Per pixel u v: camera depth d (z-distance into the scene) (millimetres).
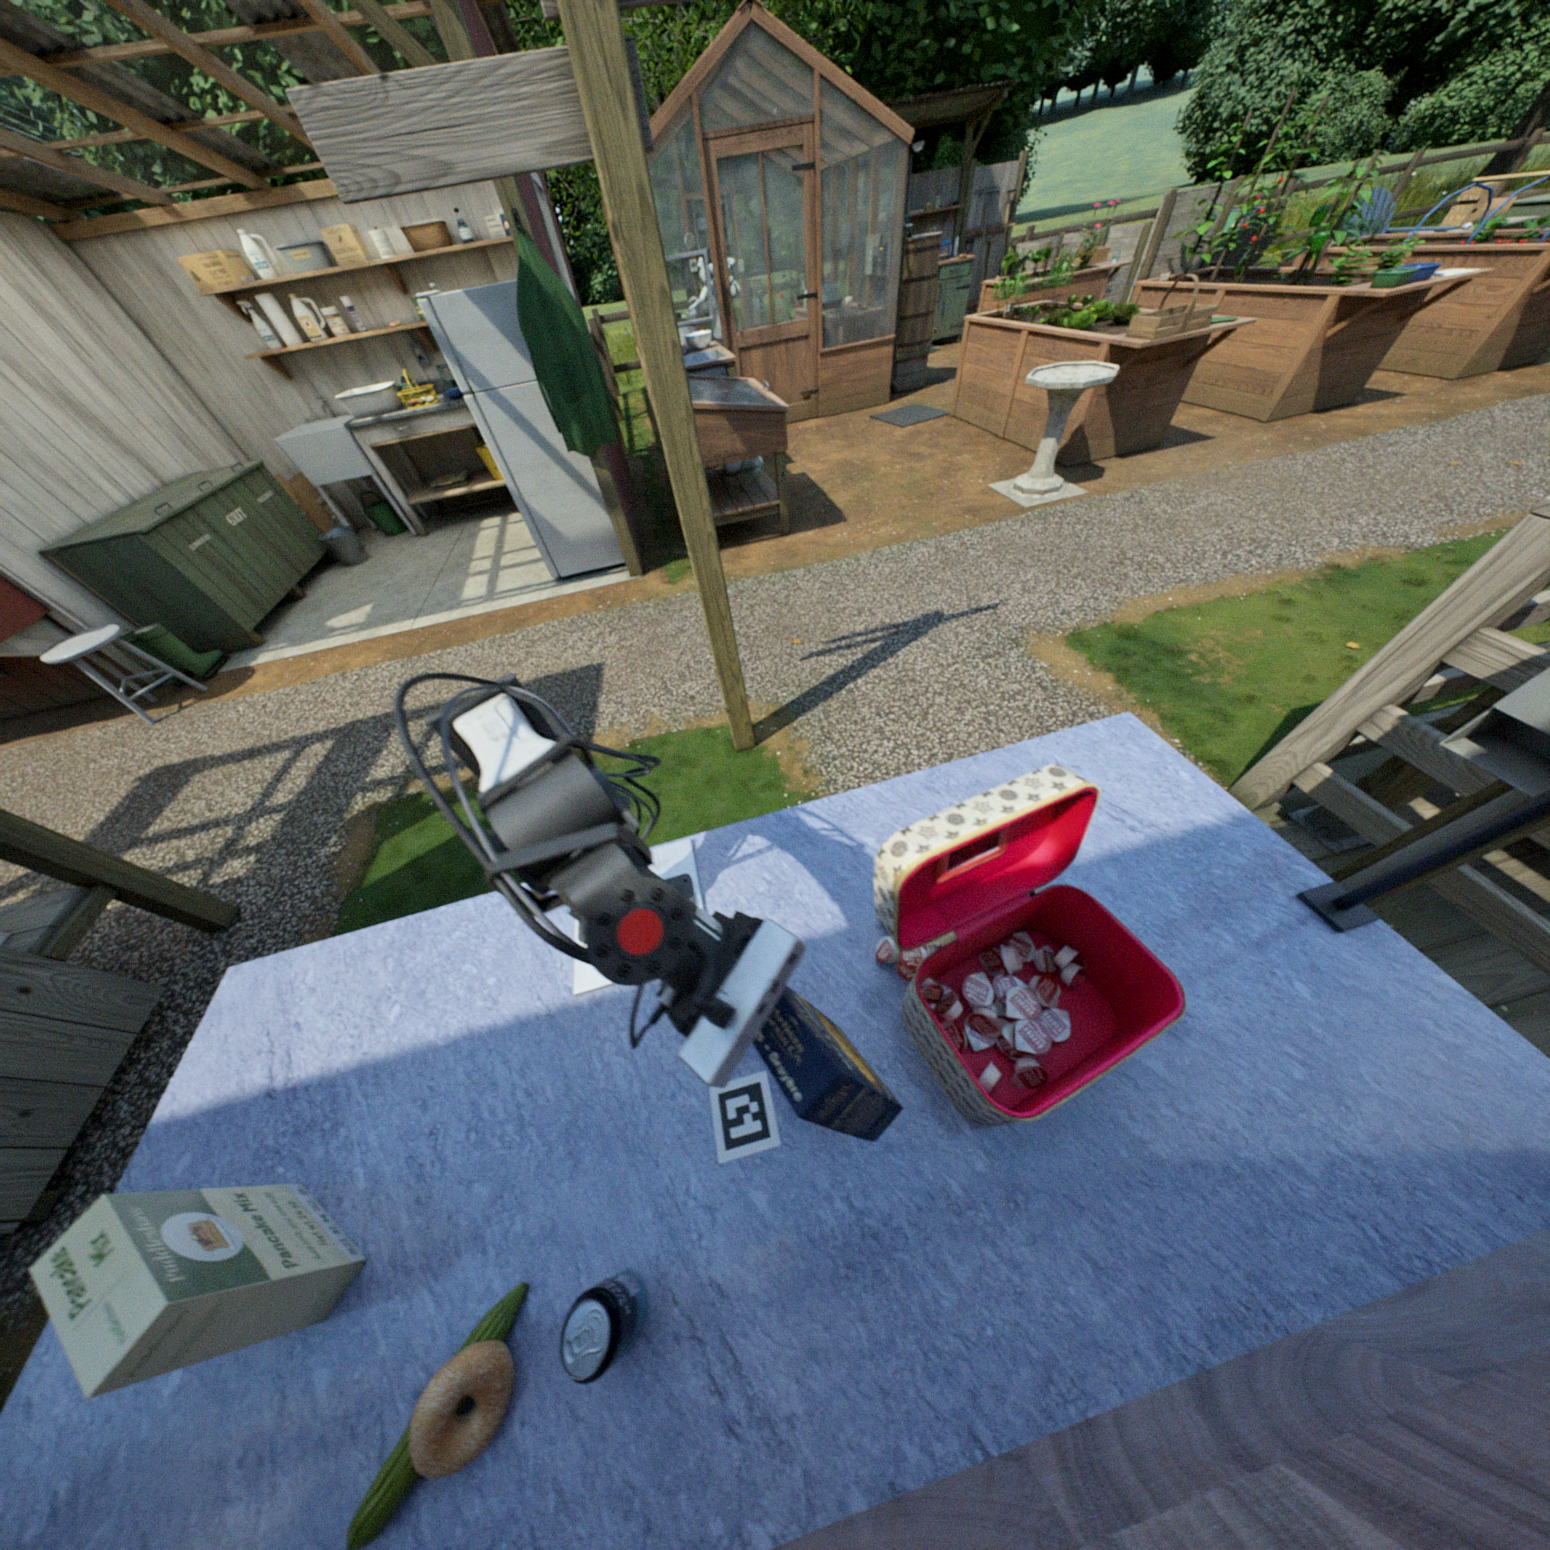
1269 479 3004
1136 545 2676
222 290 3207
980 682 2084
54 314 2904
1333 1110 530
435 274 3527
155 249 3172
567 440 2526
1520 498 2520
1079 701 1937
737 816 1765
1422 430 3200
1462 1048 551
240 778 2270
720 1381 456
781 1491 412
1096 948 602
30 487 2592
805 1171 550
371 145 794
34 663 2743
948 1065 523
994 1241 495
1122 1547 299
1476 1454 282
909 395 5384
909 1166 542
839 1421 433
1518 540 907
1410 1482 279
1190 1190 502
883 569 2844
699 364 3495
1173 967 643
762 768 1908
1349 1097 535
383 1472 425
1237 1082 556
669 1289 501
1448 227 5152
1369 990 599
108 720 2779
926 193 6166
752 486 3381
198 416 3675
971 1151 544
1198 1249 475
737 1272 503
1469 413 3286
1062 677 2041
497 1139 607
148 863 1972
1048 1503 348
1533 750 839
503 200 1921
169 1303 383
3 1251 1162
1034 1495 359
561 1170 578
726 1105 601
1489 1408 306
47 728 2804
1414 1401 328
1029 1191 517
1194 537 2658
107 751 2564
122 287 3254
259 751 2395
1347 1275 453
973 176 6142
